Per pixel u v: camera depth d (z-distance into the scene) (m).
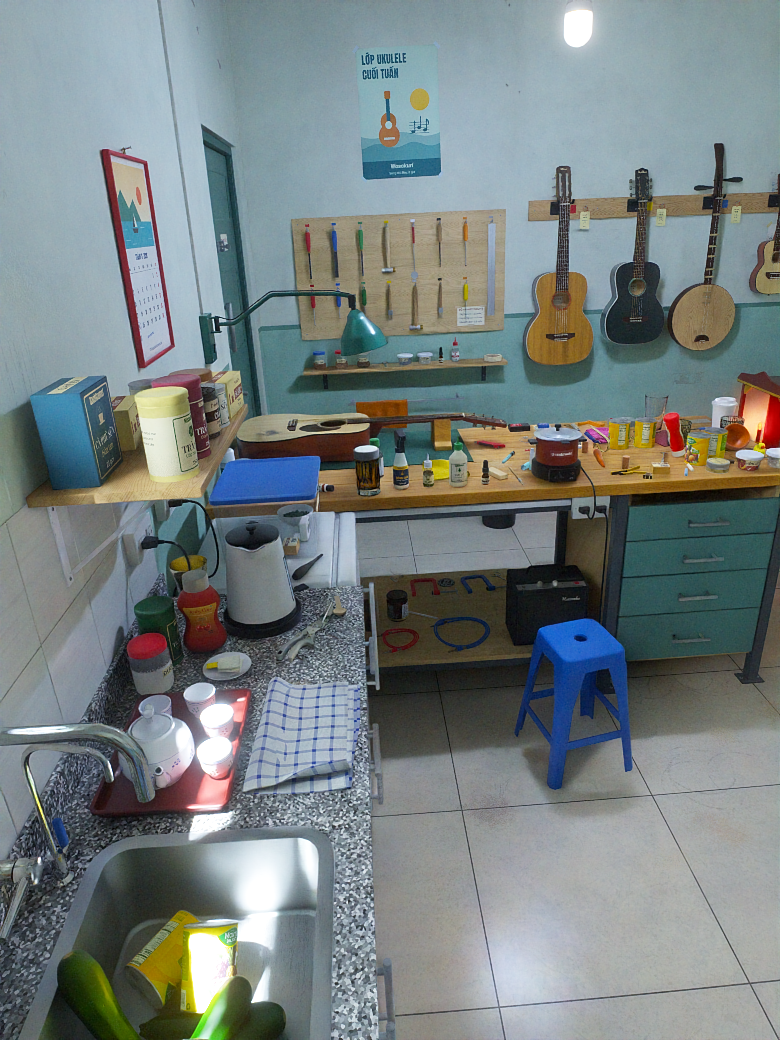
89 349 1.354
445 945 1.739
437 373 3.948
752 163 3.591
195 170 2.386
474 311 3.805
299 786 1.128
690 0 3.288
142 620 1.407
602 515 2.320
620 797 2.159
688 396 4.075
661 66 3.395
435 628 2.738
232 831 1.049
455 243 3.662
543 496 2.272
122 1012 0.871
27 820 0.994
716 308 3.793
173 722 1.134
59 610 1.151
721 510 2.359
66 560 1.180
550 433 2.291
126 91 1.666
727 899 1.816
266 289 3.722
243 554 1.489
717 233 3.721
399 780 2.271
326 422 2.805
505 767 2.303
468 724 2.508
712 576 2.460
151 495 1.065
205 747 1.163
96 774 1.174
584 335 3.754
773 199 3.641
